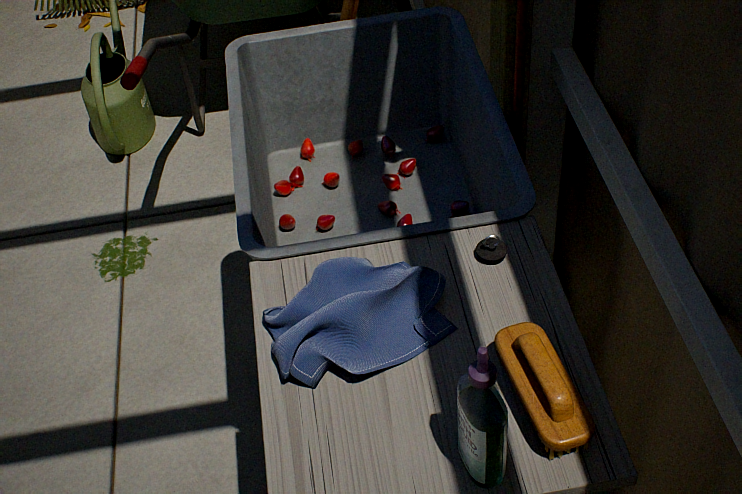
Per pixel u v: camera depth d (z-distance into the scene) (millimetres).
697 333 1069
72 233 2623
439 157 1837
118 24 2983
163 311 2391
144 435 2132
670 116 1155
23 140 2941
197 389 2210
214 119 2939
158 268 2500
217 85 3066
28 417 2193
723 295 1096
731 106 969
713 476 1214
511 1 1370
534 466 1066
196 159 2808
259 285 1296
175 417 2160
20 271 2534
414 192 1772
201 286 2442
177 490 2025
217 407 2169
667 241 1171
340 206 1761
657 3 1164
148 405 2189
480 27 2182
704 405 1229
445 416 1123
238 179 1445
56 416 2188
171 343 2315
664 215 1252
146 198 2702
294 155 1876
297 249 1328
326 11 2685
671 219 1239
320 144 1889
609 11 1291
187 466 2065
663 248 1163
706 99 1078
